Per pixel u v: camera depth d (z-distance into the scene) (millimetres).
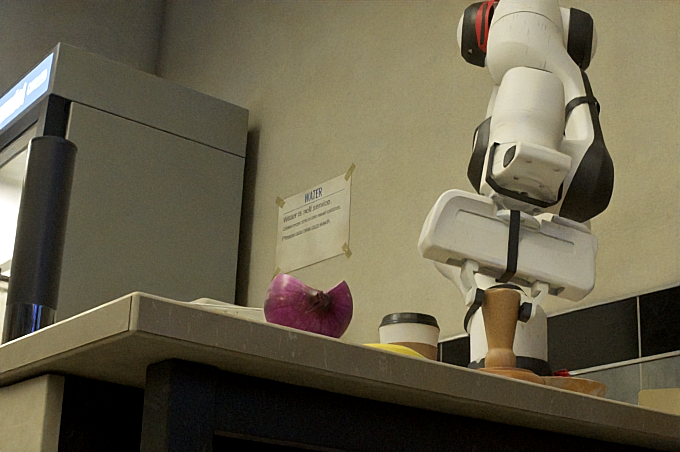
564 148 1293
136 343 708
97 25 3556
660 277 1823
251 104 3086
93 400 832
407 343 1107
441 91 2419
